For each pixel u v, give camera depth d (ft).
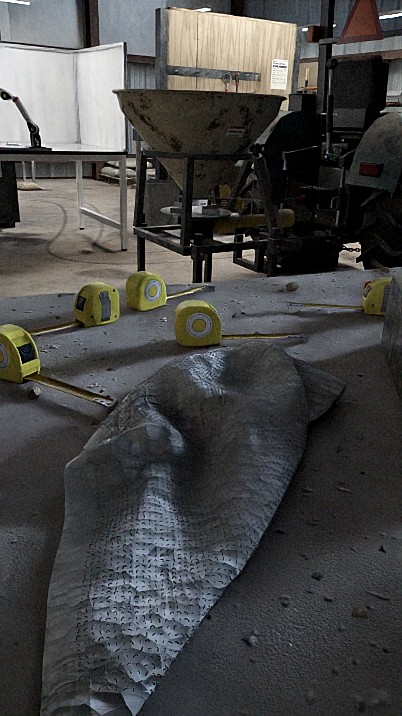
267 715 0.877
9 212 18.929
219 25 18.475
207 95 8.906
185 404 1.563
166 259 15.865
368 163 10.340
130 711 0.826
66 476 1.314
